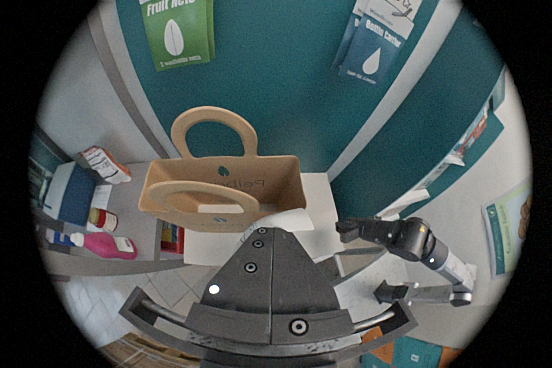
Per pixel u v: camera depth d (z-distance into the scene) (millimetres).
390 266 451
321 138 420
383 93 265
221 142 389
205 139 366
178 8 61
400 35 98
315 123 363
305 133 396
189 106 261
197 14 78
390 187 375
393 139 352
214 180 322
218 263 392
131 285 640
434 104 191
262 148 439
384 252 503
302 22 142
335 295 54
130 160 383
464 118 120
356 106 310
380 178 420
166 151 395
